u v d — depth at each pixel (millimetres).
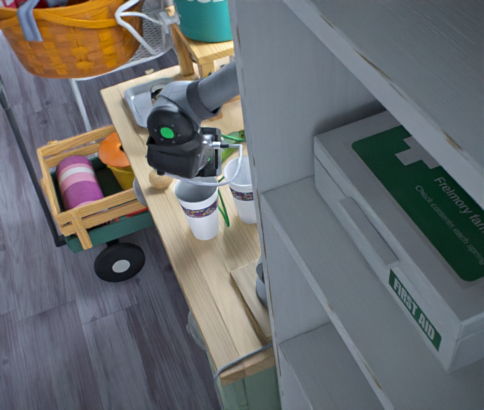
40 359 1936
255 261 1144
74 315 2037
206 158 985
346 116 672
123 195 1854
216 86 777
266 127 639
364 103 670
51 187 1946
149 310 2020
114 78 2948
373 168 598
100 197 1963
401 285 556
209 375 1839
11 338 2001
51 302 2083
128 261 2046
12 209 2409
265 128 639
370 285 601
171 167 887
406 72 329
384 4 378
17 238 2301
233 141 1332
